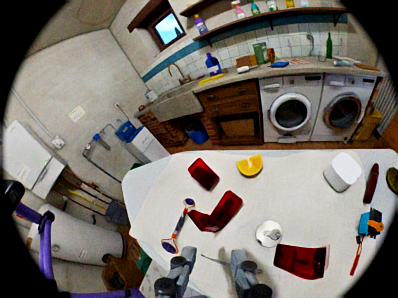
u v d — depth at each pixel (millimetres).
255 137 1342
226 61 1170
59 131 700
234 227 188
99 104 1153
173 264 53
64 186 704
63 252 316
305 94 676
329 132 782
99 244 695
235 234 177
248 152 300
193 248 77
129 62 1441
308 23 421
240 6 572
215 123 1420
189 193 290
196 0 600
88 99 996
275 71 626
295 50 725
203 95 1069
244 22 677
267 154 268
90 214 970
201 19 728
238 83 849
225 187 260
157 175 398
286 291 67
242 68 790
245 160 247
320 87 557
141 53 1302
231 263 67
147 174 429
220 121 1424
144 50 1254
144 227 262
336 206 110
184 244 197
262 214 181
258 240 139
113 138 1397
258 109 977
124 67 1385
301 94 701
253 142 1339
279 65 623
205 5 613
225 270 135
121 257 832
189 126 1874
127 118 1590
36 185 338
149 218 279
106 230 946
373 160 88
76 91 820
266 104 928
